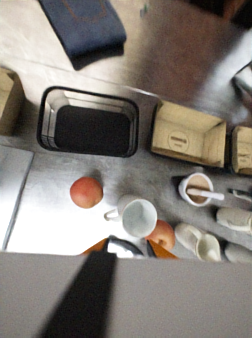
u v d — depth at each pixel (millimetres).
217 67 415
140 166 325
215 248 250
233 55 437
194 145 361
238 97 422
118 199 305
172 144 347
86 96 314
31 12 306
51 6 294
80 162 295
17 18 298
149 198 322
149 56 364
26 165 261
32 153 270
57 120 290
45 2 294
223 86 413
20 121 277
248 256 291
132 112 336
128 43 354
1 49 284
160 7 391
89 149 299
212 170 370
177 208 335
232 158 336
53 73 303
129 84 342
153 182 328
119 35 317
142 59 359
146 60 361
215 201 362
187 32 404
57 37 314
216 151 328
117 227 298
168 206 330
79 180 230
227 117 403
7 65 283
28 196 266
